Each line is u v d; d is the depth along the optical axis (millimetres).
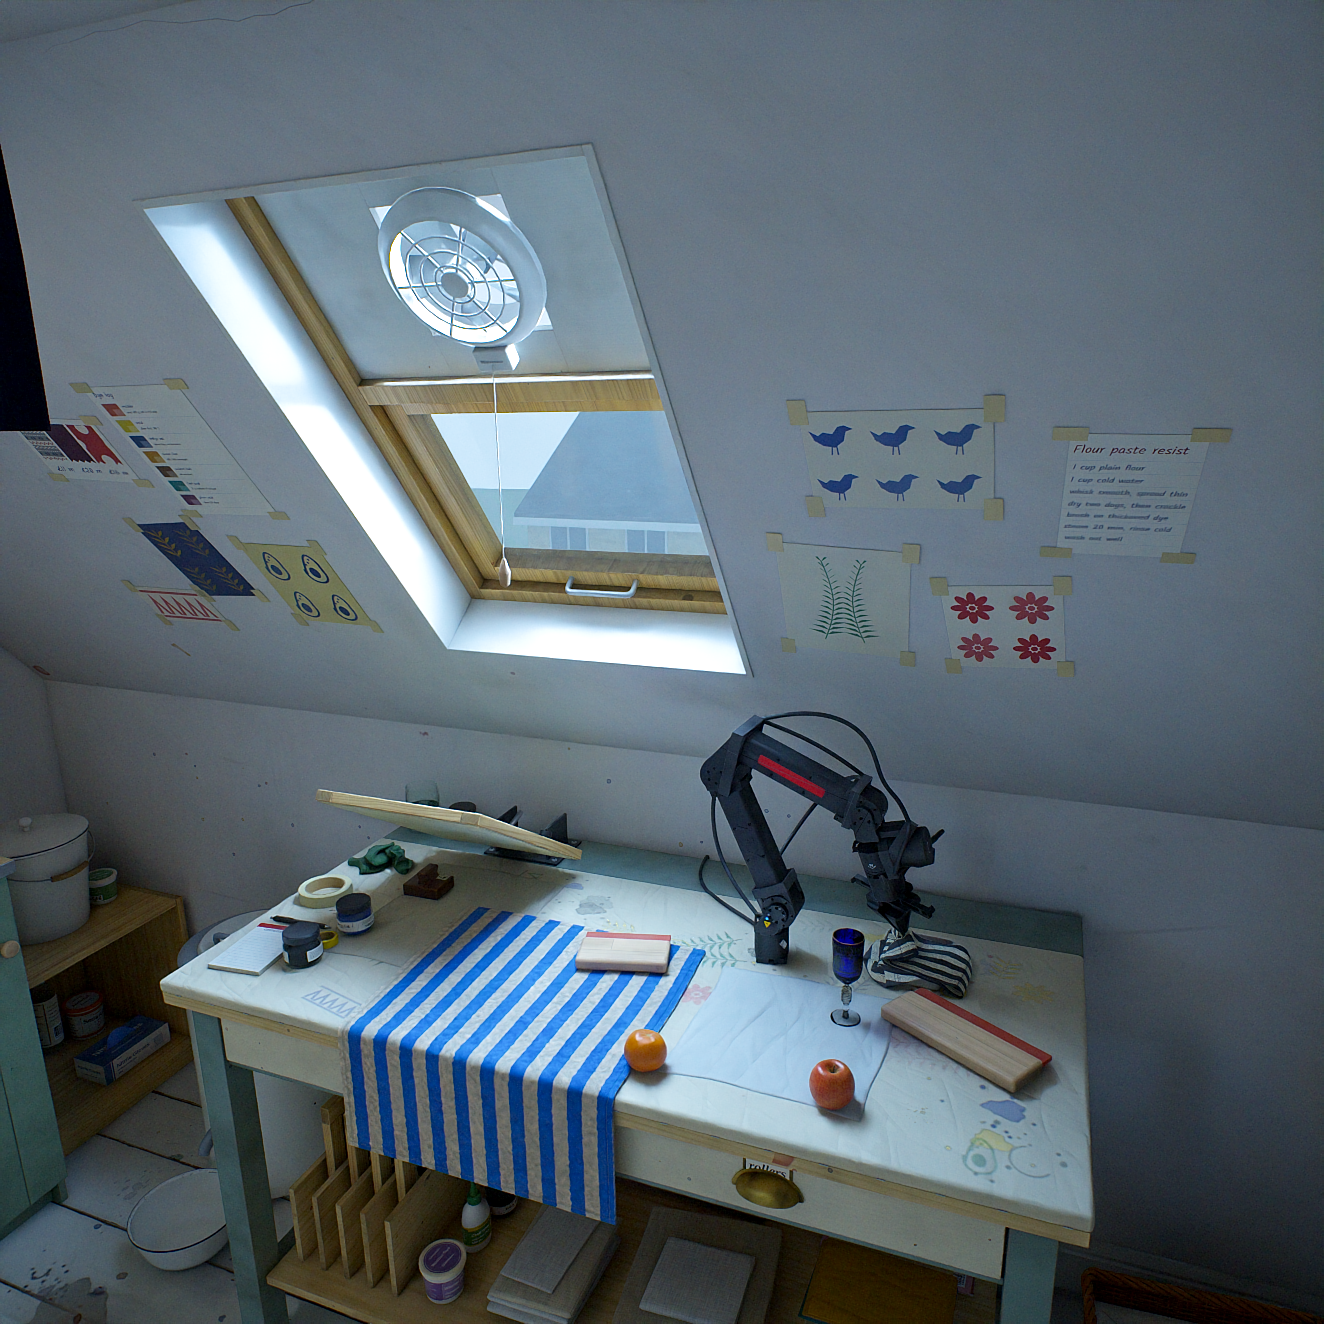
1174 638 1409
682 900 1948
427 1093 1513
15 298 187
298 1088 2299
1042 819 1873
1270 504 1175
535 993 1636
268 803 2606
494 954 1755
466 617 2049
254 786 2610
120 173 1236
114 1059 2668
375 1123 1571
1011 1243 1249
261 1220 1850
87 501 1924
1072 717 1630
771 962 1725
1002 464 1236
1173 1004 1867
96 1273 2151
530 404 1596
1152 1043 1900
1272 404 1067
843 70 909
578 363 1490
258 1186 1835
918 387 1176
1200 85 840
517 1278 1773
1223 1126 1888
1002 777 1842
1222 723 1537
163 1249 2209
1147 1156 1958
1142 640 1431
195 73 1092
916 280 1062
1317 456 1104
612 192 1075
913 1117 1343
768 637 1678
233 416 1579
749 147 992
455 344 1526
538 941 1796
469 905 1931
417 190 1313
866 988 1643
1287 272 948
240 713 2564
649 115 993
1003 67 871
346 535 1774
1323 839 1703
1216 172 893
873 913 1894
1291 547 1219
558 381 1504
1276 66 814
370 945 1798
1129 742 1644
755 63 925
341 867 2111
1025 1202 1198
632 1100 1386
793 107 948
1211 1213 1939
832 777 1613
